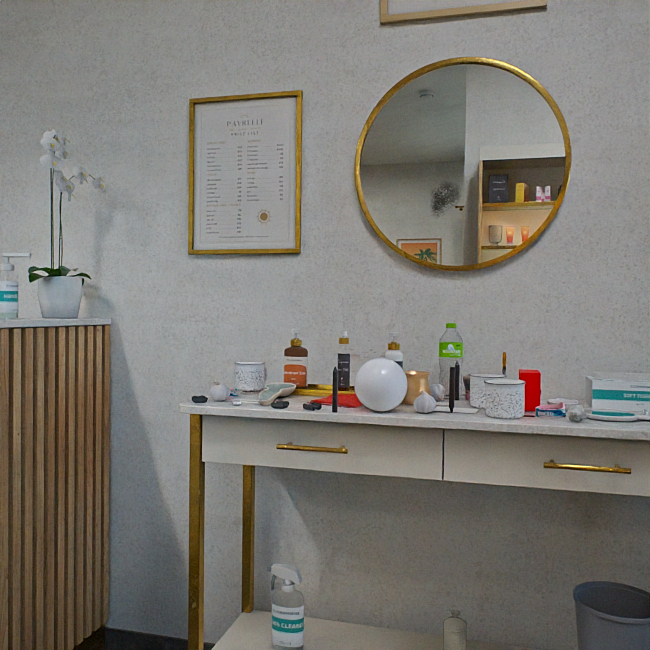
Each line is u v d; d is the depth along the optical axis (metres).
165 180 2.052
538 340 1.772
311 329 1.937
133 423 2.096
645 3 1.689
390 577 1.888
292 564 1.965
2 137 2.206
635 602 1.575
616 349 1.721
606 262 1.724
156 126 2.057
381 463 1.463
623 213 1.711
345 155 1.901
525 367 1.781
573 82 1.737
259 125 1.961
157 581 2.083
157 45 2.051
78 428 1.935
